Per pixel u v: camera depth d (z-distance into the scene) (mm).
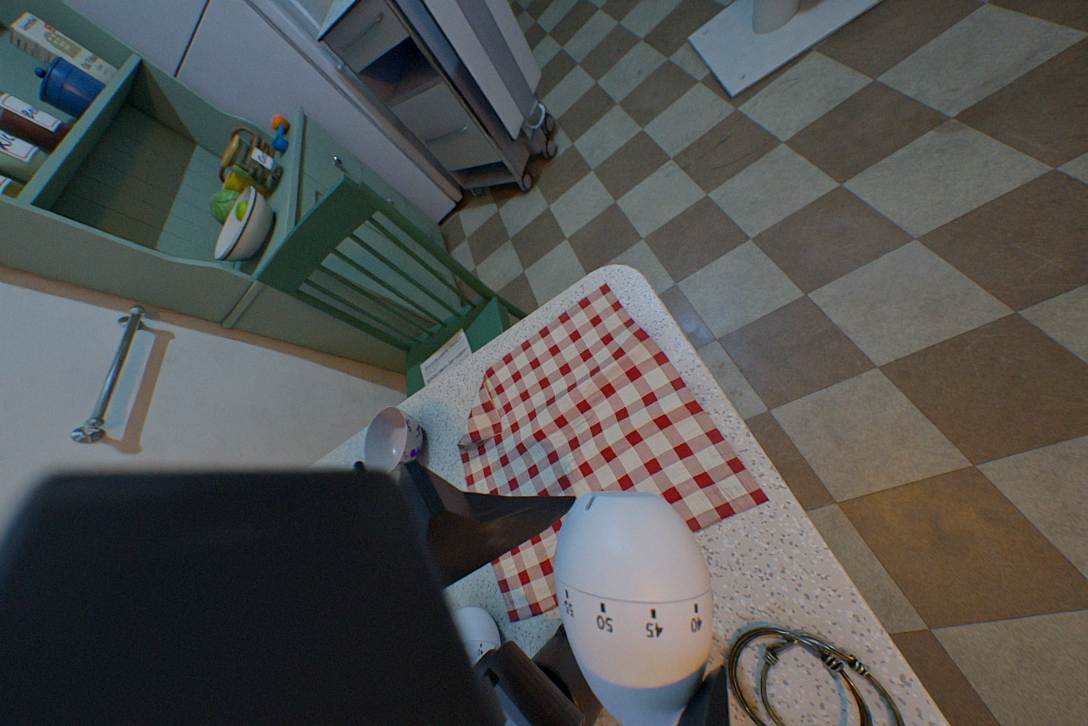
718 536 246
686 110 1220
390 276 1201
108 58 996
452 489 121
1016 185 705
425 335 1011
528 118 1401
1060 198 666
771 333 883
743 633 222
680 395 277
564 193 1463
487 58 1122
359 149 1488
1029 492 596
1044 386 617
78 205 837
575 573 118
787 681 207
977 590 599
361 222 653
